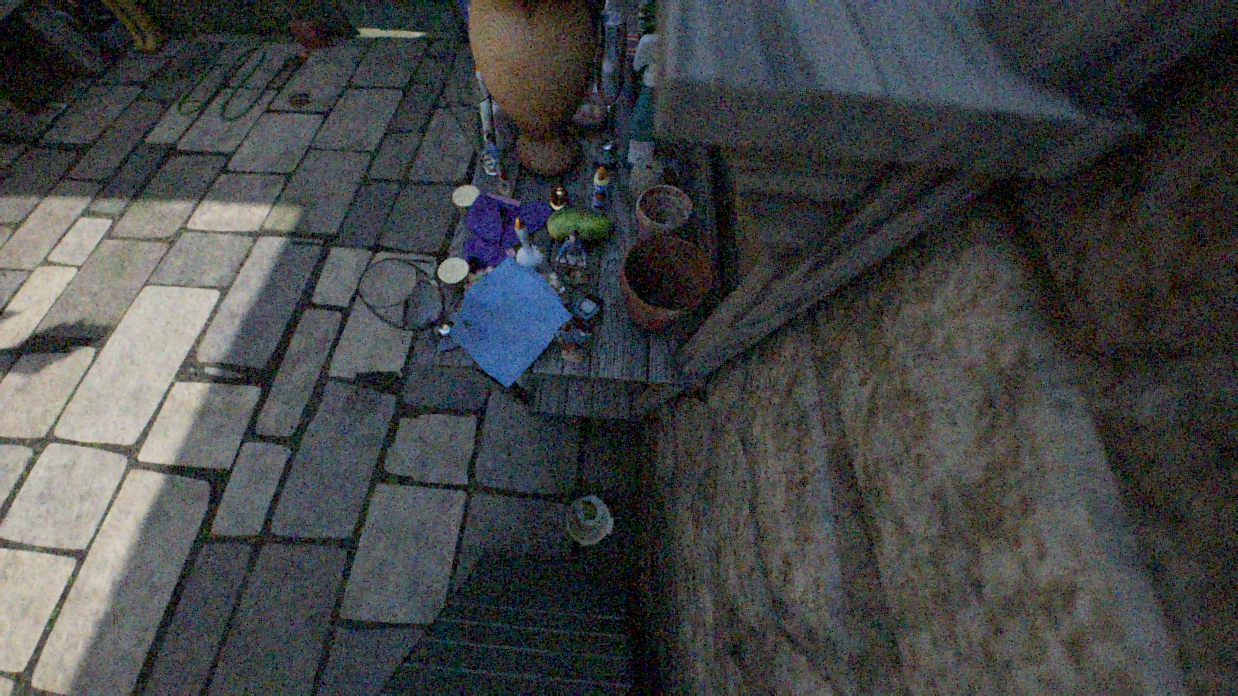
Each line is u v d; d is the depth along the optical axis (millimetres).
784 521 285
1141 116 100
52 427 1244
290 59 2109
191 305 1451
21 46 1867
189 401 1295
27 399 1281
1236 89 81
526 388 1102
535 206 599
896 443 187
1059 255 121
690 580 526
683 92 96
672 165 649
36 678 965
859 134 103
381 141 1854
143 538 1117
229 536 1128
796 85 92
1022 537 127
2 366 1329
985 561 138
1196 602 89
